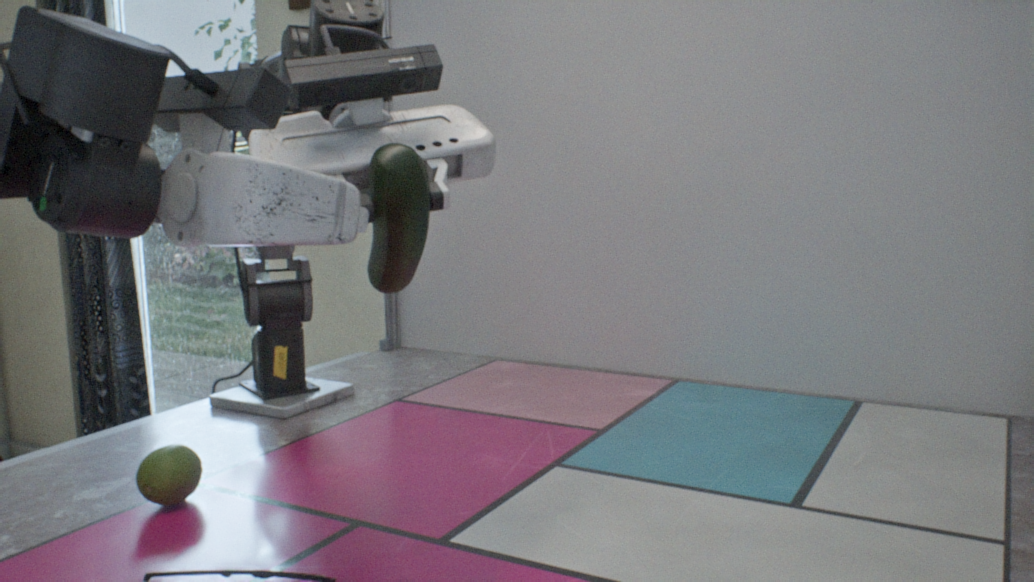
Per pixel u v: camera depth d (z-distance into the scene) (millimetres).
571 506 832
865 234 1154
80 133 488
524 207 1395
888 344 1159
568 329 1388
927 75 1092
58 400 2917
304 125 722
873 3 1110
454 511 824
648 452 980
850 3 1123
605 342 1360
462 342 1490
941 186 1102
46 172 501
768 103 1190
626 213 1312
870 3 1112
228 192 520
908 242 1130
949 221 1103
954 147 1089
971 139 1079
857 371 1183
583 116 1324
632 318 1332
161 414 1169
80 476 933
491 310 1453
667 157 1269
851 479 890
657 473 915
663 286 1300
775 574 692
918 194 1116
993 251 1084
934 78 1089
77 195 487
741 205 1227
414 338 1538
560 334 1396
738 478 897
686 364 1300
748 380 1258
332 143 713
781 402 1169
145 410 2851
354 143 716
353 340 2282
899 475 899
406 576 697
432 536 770
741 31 1194
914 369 1148
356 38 738
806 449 982
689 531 773
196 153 558
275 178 509
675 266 1287
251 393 1199
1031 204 1058
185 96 568
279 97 540
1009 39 1045
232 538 772
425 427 1083
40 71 481
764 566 705
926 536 756
